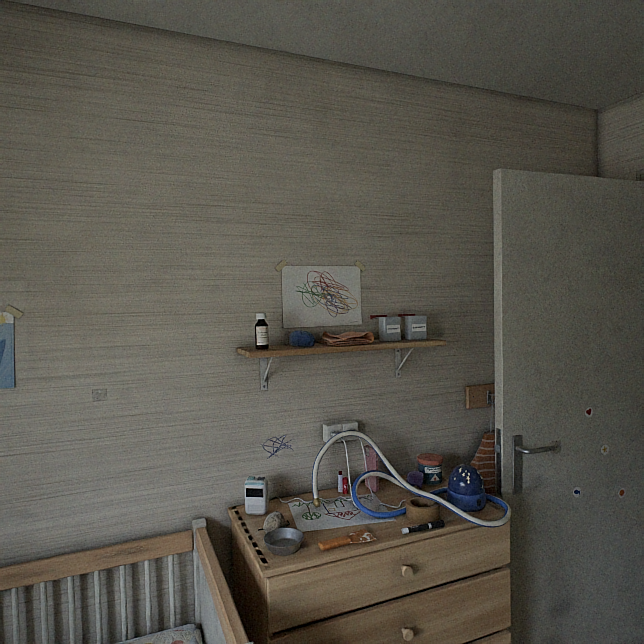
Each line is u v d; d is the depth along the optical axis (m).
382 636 1.334
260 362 1.633
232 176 1.583
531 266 1.699
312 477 1.603
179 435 1.542
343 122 1.729
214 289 1.571
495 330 1.692
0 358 1.348
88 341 1.434
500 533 1.485
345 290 1.747
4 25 1.332
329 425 1.703
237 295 1.601
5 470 1.363
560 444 1.770
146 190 1.484
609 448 1.858
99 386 1.449
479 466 1.910
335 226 1.728
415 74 1.826
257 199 1.617
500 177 1.643
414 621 1.373
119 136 1.451
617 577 1.894
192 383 1.553
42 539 1.403
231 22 1.461
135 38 1.460
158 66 1.487
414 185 1.849
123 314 1.469
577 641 1.829
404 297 1.846
